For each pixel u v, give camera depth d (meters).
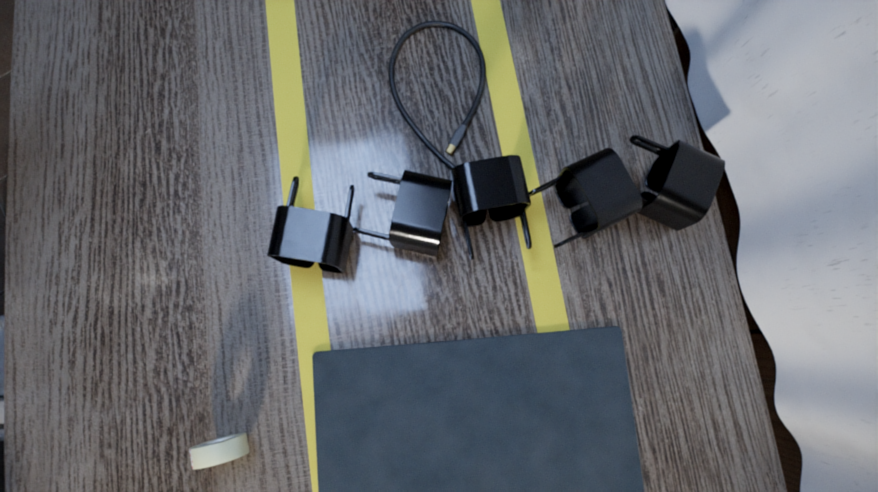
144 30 0.615
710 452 0.519
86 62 0.607
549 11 0.618
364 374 0.532
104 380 0.534
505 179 0.498
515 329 0.544
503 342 0.538
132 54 0.608
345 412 0.525
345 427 0.522
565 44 0.609
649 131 0.587
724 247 0.560
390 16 0.617
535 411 0.524
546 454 0.516
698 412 0.526
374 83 0.600
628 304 0.549
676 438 0.522
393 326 0.545
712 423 0.524
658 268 0.556
